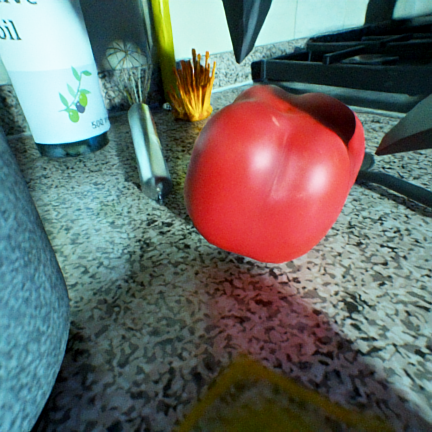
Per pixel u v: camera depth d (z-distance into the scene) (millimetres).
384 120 334
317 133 123
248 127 122
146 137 243
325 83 430
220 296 144
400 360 116
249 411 104
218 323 132
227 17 102
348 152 127
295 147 121
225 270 158
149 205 218
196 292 147
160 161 224
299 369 114
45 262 96
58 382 116
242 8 94
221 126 127
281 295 143
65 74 252
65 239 190
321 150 119
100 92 287
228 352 121
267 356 119
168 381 113
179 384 112
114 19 395
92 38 388
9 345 76
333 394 107
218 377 113
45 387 90
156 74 439
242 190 126
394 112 335
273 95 141
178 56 464
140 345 126
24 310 81
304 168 120
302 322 130
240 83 534
